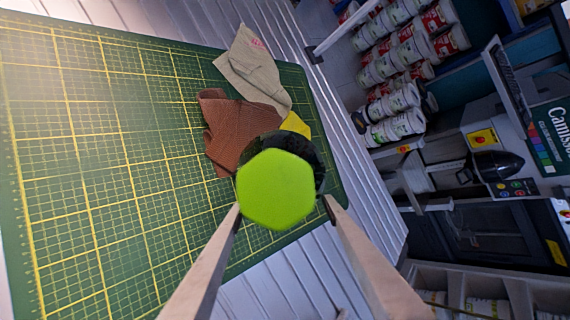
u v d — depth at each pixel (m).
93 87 0.293
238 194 0.065
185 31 0.409
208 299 0.078
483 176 1.217
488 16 2.300
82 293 0.235
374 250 0.088
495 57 0.907
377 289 0.070
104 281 0.248
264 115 0.417
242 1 0.545
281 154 0.064
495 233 1.846
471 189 1.472
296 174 0.064
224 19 0.480
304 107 0.568
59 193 0.245
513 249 1.777
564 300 1.368
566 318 1.221
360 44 2.729
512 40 1.997
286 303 0.398
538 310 1.443
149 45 0.356
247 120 0.397
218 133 0.363
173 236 0.303
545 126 1.078
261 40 0.526
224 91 0.424
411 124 1.456
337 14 2.787
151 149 0.316
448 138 1.465
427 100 1.828
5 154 0.228
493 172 1.182
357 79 2.609
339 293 0.470
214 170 0.367
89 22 0.324
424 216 1.874
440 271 1.872
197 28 0.435
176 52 0.383
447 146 1.487
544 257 1.449
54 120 0.259
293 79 0.572
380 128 1.637
